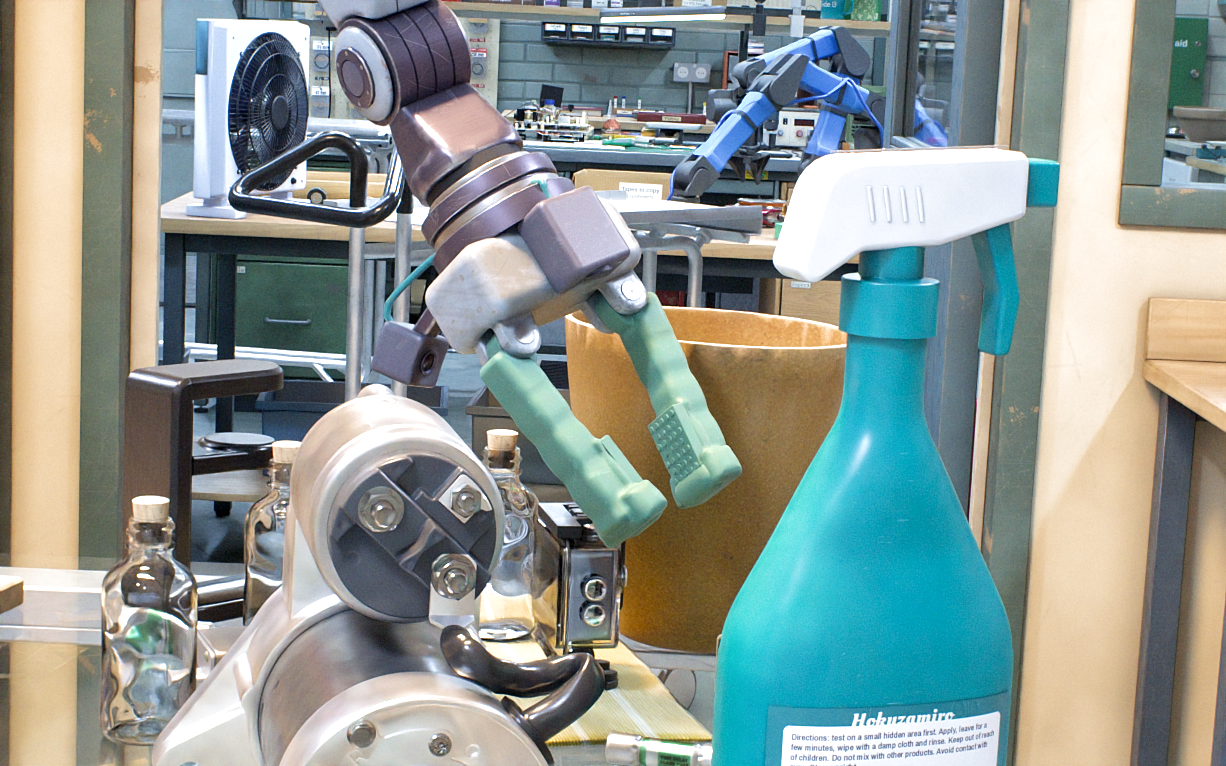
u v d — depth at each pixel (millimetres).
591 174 5756
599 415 1155
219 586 1213
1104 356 2734
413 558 786
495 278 988
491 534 812
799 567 794
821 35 5444
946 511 805
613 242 1001
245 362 1221
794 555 796
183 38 9577
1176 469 2705
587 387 1159
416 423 832
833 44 5449
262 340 7268
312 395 5600
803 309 7273
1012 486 2744
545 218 990
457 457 816
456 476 802
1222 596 2779
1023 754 2806
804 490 806
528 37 9497
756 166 5483
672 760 989
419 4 1035
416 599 810
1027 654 2787
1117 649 2788
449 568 793
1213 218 2703
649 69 9525
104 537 2741
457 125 1026
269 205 3794
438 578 793
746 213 4315
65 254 2702
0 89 2662
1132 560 2771
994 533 2752
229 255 5769
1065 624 2782
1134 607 2780
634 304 1036
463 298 999
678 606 1167
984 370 2780
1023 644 2785
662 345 1037
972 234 816
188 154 9649
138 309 2758
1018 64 2711
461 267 993
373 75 1024
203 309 7254
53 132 2680
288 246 5011
